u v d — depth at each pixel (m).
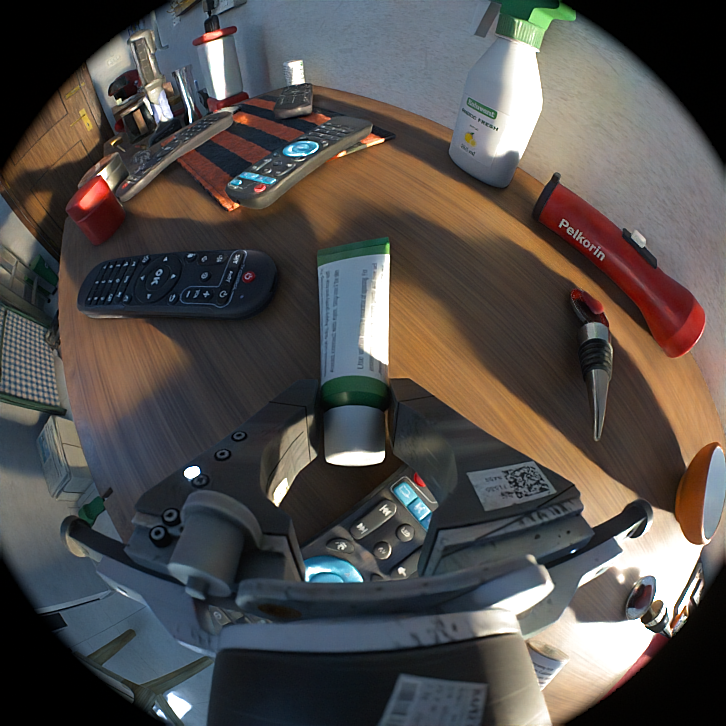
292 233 0.179
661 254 0.153
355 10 0.154
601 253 0.156
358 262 0.154
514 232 0.189
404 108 0.274
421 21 0.139
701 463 0.091
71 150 0.754
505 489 0.061
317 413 0.117
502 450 0.076
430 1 0.105
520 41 0.078
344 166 0.211
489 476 0.066
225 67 0.267
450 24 0.127
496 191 0.209
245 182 0.171
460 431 0.087
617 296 0.176
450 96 0.218
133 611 0.636
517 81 0.110
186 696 0.444
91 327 0.151
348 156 0.218
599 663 0.065
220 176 0.203
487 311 0.161
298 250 0.173
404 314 0.158
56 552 0.457
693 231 0.104
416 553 0.099
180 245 0.177
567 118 0.145
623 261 0.145
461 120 0.177
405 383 0.120
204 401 0.137
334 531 0.103
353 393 0.110
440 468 0.087
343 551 0.099
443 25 0.132
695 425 0.135
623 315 0.169
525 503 0.056
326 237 0.177
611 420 0.138
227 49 0.231
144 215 0.194
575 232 0.165
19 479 0.468
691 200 0.088
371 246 0.162
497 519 0.054
